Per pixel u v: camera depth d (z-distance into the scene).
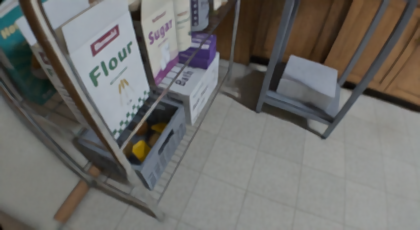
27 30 0.279
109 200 0.869
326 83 1.037
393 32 0.623
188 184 0.933
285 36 1.156
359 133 1.149
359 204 0.885
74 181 0.805
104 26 0.319
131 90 0.445
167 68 0.569
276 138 1.111
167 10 0.477
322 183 0.952
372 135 1.142
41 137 0.591
